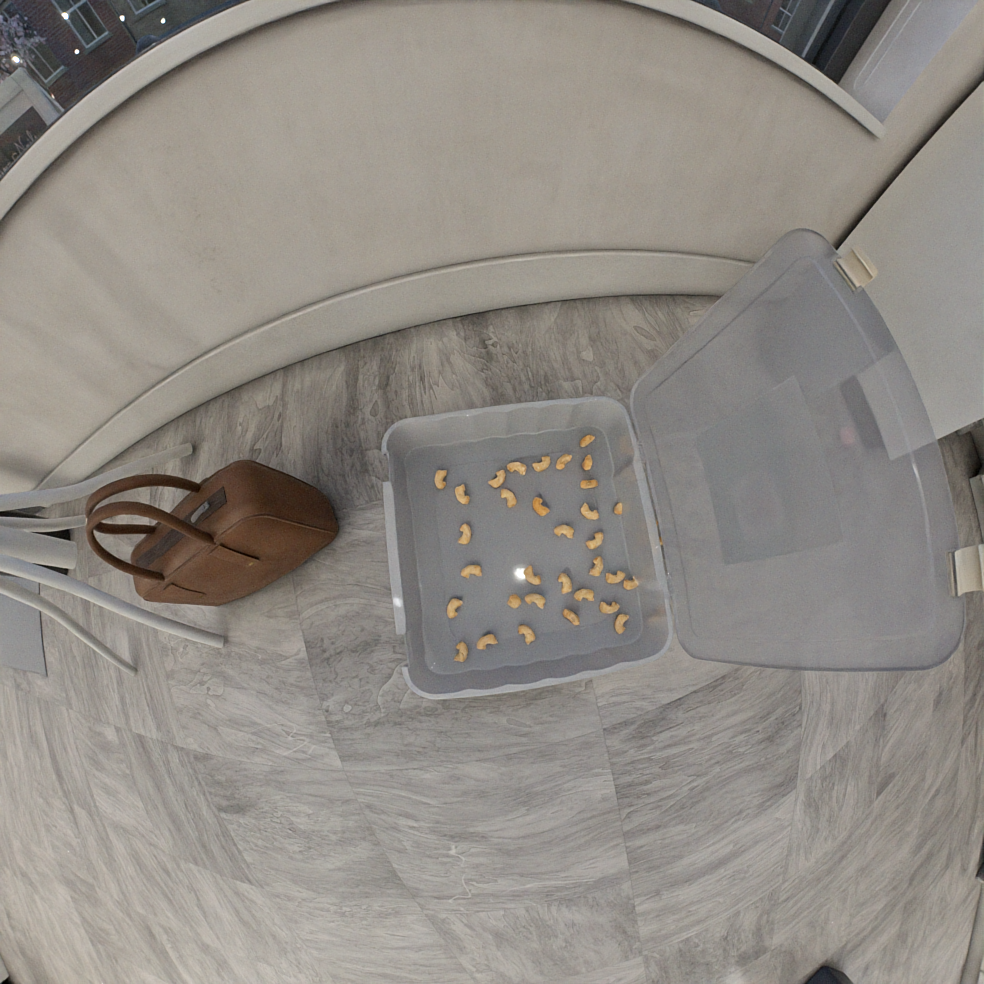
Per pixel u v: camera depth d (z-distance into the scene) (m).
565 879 0.335
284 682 0.432
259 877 0.283
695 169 0.316
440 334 0.584
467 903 0.314
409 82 0.172
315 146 0.218
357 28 0.090
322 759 0.400
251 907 0.238
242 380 0.550
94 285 0.184
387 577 0.479
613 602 0.462
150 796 0.301
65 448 0.384
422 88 0.184
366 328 0.552
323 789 0.383
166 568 0.278
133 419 0.467
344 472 0.518
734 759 0.393
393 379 0.560
